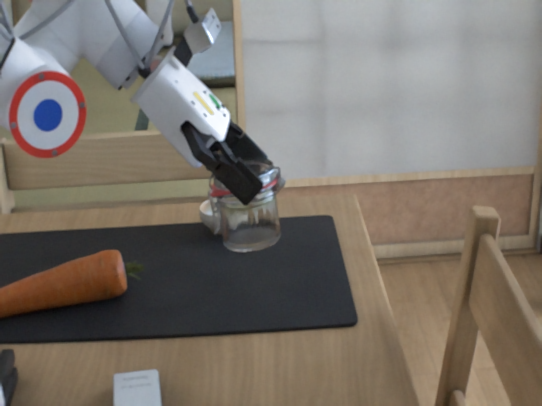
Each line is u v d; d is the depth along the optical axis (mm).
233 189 995
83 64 5194
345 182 2879
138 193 3530
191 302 1238
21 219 1503
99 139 1582
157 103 967
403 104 2795
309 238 1394
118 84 981
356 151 2843
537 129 2846
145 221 1479
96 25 952
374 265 1319
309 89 2763
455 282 2836
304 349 1135
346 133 2820
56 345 1159
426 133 2833
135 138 1585
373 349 1127
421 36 2719
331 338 1154
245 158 1073
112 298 1254
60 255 1373
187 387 1071
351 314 1195
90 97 4634
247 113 2781
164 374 1096
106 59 965
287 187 2889
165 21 942
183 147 978
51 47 945
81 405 1043
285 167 2850
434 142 2845
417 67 2754
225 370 1100
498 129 2840
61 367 1114
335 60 2734
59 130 867
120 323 1195
